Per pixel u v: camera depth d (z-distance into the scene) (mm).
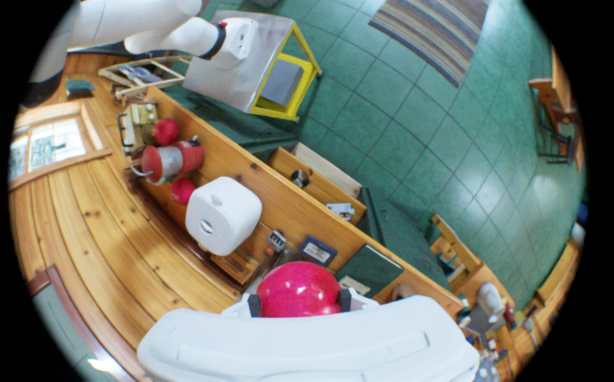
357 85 1127
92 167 533
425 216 1232
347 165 1293
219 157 538
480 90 842
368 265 489
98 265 322
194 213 432
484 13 511
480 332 580
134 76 600
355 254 509
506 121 812
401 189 1235
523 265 951
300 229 533
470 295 574
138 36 230
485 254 1128
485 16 524
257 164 512
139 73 651
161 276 477
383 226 703
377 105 1130
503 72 683
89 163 528
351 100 1165
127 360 175
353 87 1136
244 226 445
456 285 646
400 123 1120
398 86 1052
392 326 85
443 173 1116
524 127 732
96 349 116
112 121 853
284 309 144
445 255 1027
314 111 1248
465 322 505
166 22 223
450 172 1097
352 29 1003
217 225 420
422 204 1217
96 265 315
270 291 158
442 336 61
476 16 579
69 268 214
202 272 596
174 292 467
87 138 683
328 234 515
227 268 607
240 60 551
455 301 465
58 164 337
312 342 83
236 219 416
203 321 95
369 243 492
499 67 686
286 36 515
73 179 404
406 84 1031
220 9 1143
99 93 943
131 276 395
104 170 586
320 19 1029
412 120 1091
